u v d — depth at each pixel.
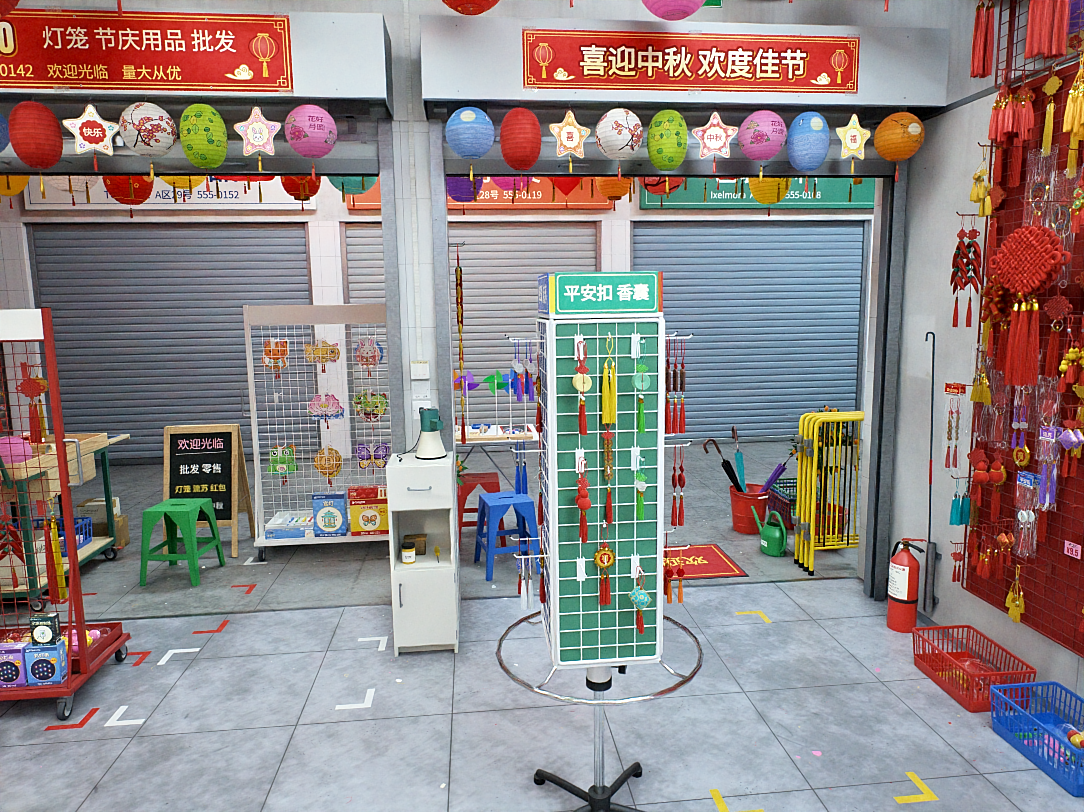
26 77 2.838
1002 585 3.013
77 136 2.877
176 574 4.356
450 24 2.979
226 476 4.672
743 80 3.137
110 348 7.252
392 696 2.966
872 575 3.851
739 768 2.479
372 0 3.211
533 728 2.729
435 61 2.992
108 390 7.295
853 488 6.076
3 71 2.826
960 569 3.279
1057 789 2.350
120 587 4.166
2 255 6.940
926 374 3.483
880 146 3.235
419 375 3.413
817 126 3.120
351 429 7.581
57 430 2.796
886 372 3.660
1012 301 2.727
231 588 4.127
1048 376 2.683
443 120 3.293
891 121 3.185
